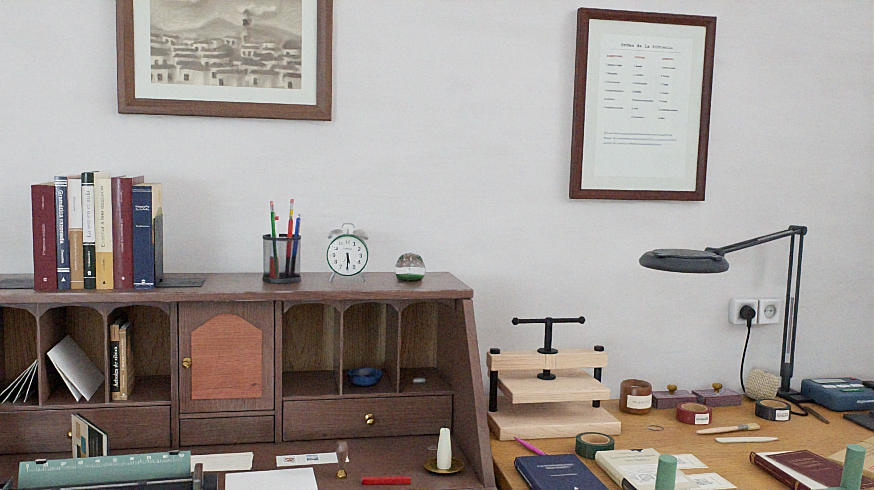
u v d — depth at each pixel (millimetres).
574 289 1975
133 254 1533
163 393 1632
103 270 1525
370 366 1859
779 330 2109
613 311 2004
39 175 1693
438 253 1893
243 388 1606
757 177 2042
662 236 2007
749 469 1563
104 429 1565
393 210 1858
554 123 1914
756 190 2046
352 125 1816
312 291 1575
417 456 1584
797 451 1609
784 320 2059
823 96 2053
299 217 1677
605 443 1601
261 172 1787
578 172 1917
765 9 1991
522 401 1686
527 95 1892
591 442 1655
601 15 1883
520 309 1952
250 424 1622
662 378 2055
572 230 1956
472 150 1880
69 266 1517
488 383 1958
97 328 1724
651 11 1930
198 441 1604
